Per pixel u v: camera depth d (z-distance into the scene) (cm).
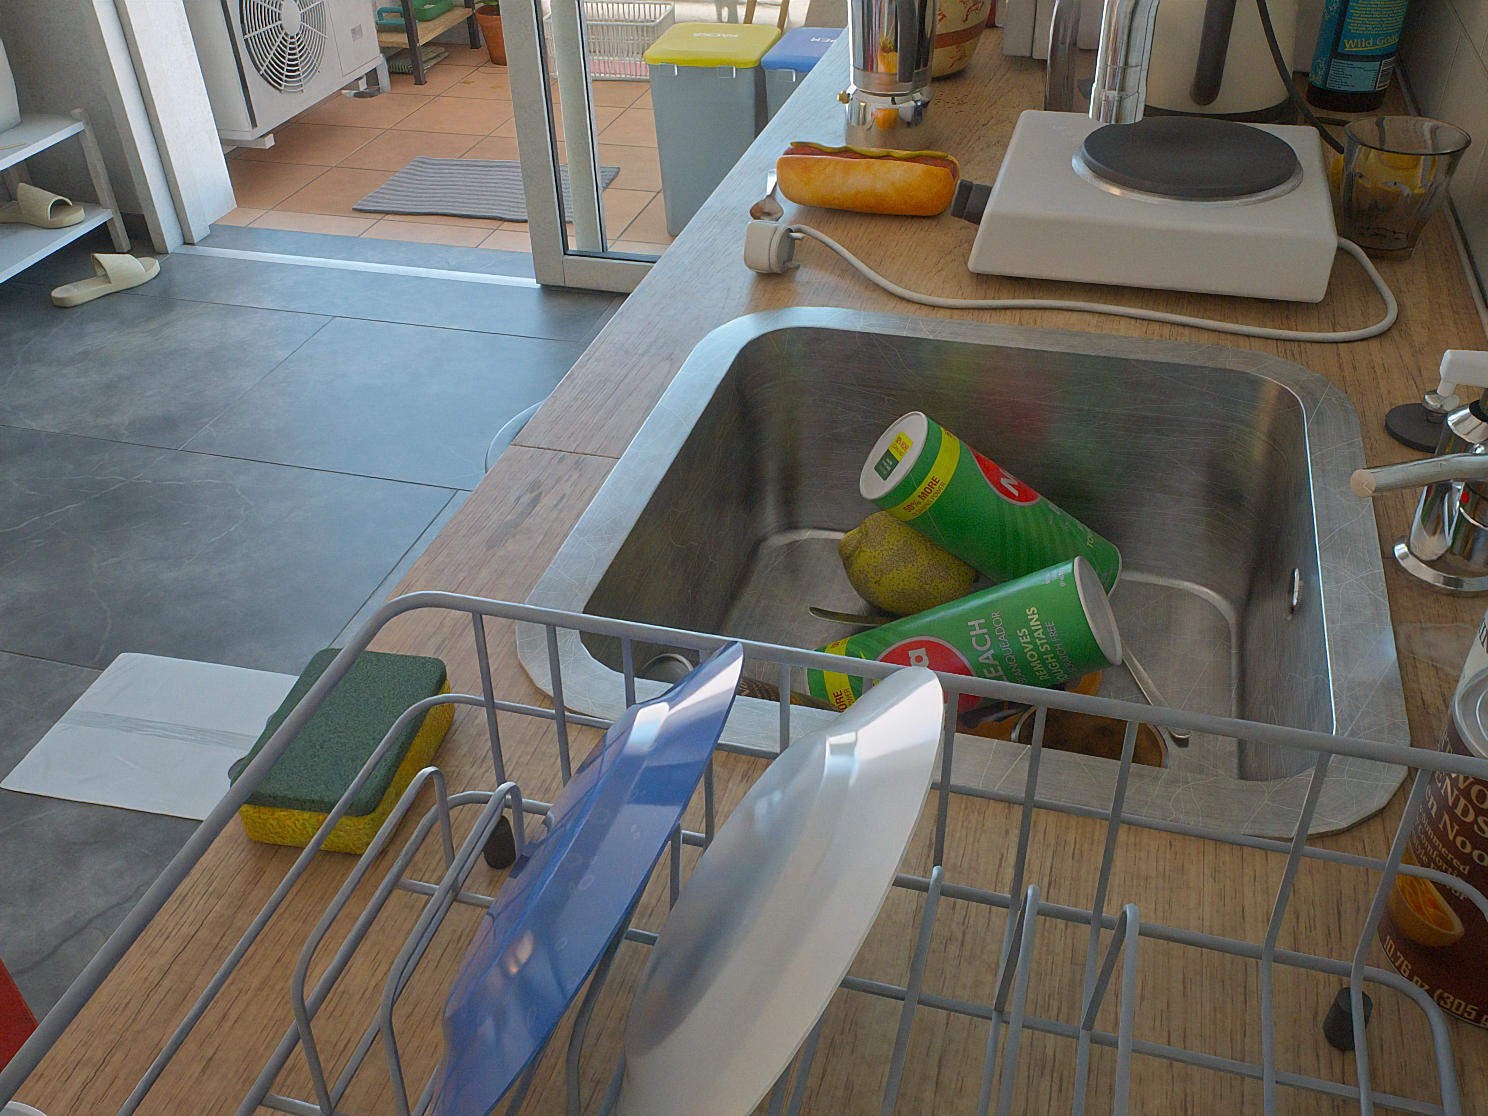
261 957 52.2
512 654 66.5
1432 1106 43.4
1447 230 104.7
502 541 74.5
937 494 84.8
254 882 55.2
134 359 291.0
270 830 56.1
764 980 33.9
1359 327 92.0
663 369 90.2
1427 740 59.7
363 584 222.2
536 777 59.6
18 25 318.9
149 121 324.2
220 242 342.6
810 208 112.4
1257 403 87.2
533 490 78.6
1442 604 67.4
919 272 101.4
